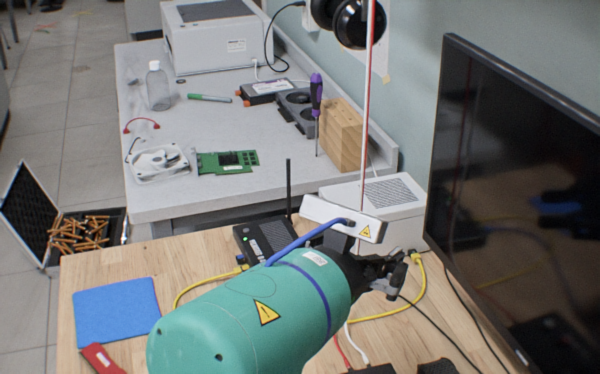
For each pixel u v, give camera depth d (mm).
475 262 751
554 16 765
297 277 511
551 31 778
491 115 661
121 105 1649
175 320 424
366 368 845
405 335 951
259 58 1880
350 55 1537
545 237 600
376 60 1378
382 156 1349
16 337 1943
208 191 1237
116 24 5369
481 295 748
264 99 1621
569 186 550
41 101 3791
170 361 431
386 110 1375
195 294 1048
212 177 1287
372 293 1042
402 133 1312
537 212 607
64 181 2869
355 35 806
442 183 804
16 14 5976
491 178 683
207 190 1241
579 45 730
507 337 701
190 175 1297
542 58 808
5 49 4874
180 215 1209
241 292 464
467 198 745
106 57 4531
